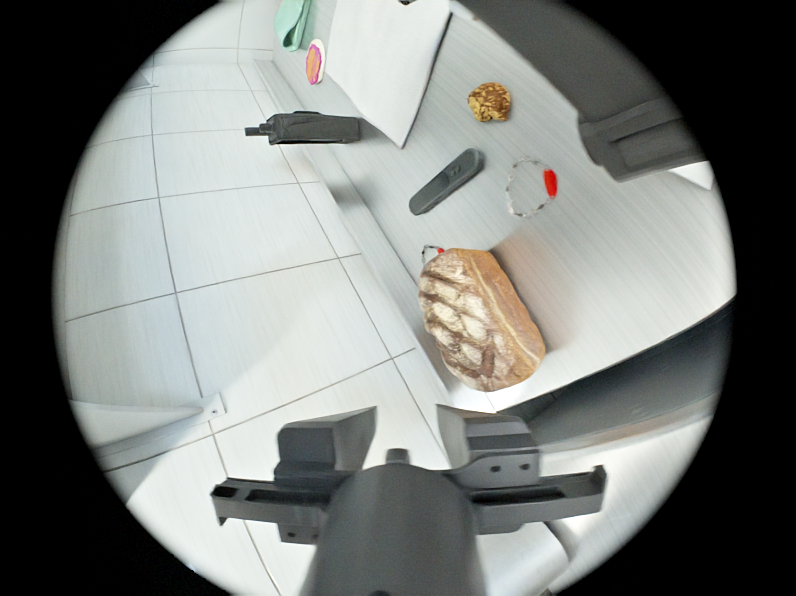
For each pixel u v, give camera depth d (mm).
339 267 505
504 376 296
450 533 78
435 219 438
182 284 394
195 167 516
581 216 272
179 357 344
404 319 467
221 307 397
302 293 453
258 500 122
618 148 127
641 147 120
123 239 394
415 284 515
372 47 441
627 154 126
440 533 76
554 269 309
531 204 311
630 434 192
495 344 293
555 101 259
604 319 277
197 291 396
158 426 288
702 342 246
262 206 520
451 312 313
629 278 250
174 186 476
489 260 349
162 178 476
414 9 352
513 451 114
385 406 403
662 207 214
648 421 191
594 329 288
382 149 498
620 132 111
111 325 330
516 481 112
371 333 457
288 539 122
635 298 249
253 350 382
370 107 486
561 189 281
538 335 331
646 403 221
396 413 403
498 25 82
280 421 348
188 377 336
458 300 312
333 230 547
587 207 265
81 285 337
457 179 369
